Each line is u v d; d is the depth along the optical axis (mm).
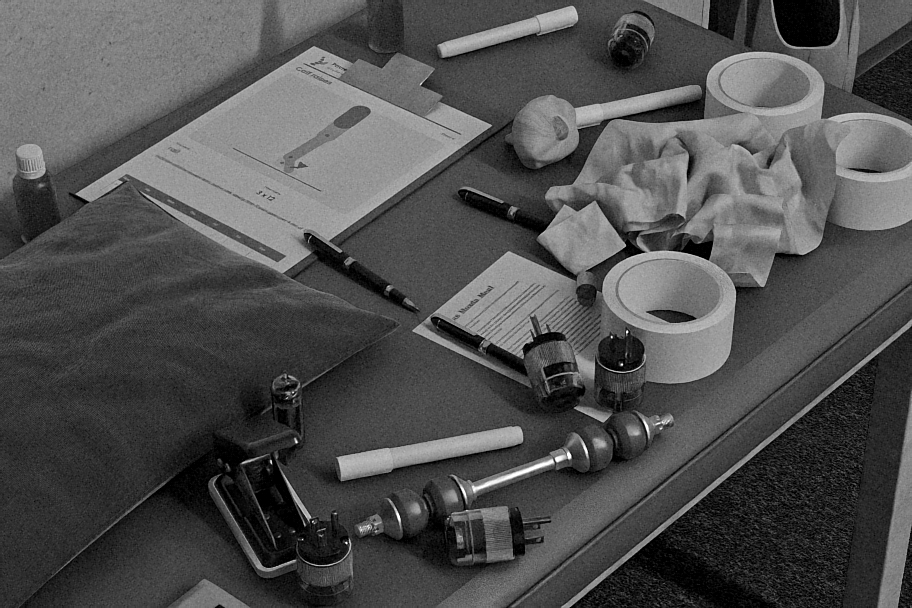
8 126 1882
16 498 1444
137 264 1634
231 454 1455
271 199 1790
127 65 1958
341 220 1765
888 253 1728
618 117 1886
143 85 1985
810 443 2424
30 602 1439
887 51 3064
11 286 1614
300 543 1406
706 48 1973
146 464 1482
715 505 2348
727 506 2346
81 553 1474
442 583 1448
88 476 1463
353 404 1592
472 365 1625
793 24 3005
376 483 1525
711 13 2945
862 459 2402
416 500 1464
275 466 1479
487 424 1573
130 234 1682
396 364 1627
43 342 1546
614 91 1918
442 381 1611
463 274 1713
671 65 1951
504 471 1503
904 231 1751
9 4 1823
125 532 1490
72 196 1802
